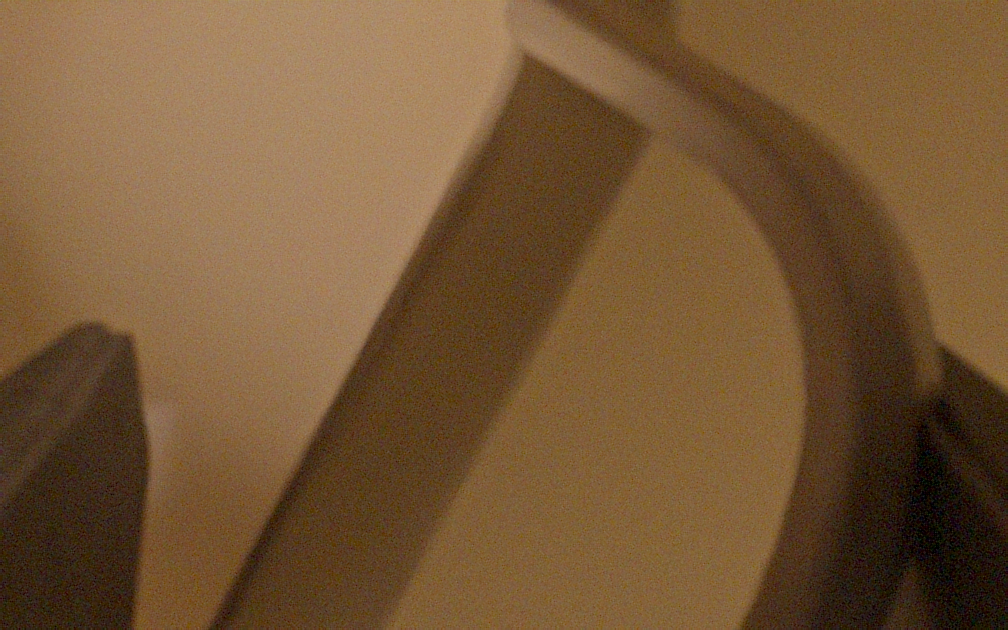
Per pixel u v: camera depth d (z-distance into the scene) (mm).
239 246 165
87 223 170
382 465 140
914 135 285
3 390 122
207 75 168
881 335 120
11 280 172
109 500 131
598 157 144
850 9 284
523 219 140
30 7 171
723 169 122
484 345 143
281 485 161
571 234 145
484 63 160
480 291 140
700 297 275
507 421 267
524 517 266
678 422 272
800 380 277
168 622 162
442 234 134
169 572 163
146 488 145
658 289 274
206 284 166
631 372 272
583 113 140
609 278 272
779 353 277
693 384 273
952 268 284
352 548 142
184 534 164
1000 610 107
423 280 135
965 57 288
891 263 123
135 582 140
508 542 265
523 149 137
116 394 133
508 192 137
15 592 109
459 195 134
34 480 112
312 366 162
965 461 115
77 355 130
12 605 109
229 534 162
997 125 288
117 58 171
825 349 118
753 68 280
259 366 163
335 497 138
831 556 117
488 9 161
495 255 140
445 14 162
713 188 277
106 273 169
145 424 144
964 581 113
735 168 122
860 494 118
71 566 121
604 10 129
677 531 271
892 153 283
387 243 161
